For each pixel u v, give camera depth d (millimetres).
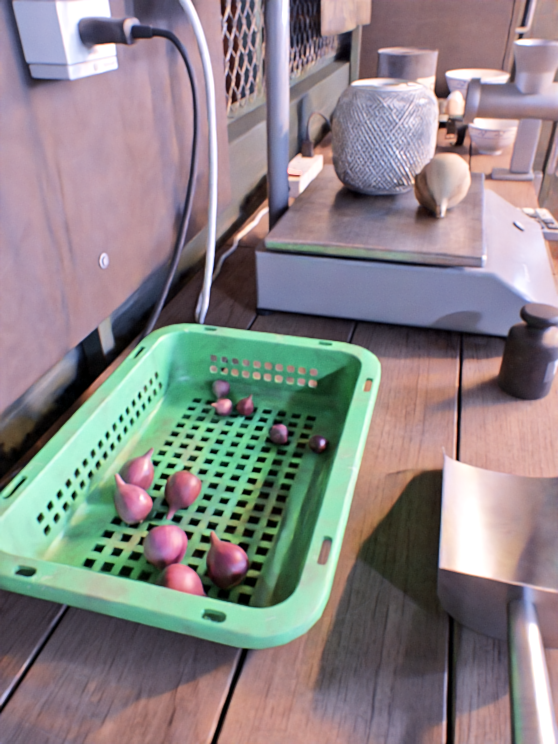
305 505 441
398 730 320
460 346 686
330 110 1794
